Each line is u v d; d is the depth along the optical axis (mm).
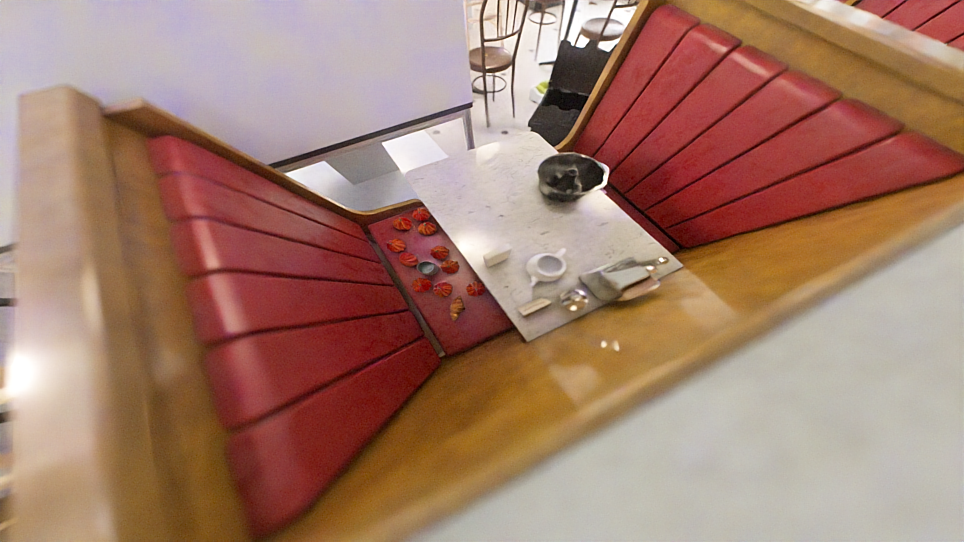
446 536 163
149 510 183
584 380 268
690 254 789
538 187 735
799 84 483
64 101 330
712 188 725
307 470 264
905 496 93
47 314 220
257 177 559
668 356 226
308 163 700
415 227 995
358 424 357
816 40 455
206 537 204
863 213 425
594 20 1611
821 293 234
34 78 353
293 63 465
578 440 189
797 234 475
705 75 592
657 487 135
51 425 188
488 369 481
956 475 93
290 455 261
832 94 464
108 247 264
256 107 506
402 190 1346
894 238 263
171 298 294
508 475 180
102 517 168
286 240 499
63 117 318
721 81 569
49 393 196
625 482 146
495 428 250
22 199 268
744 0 490
